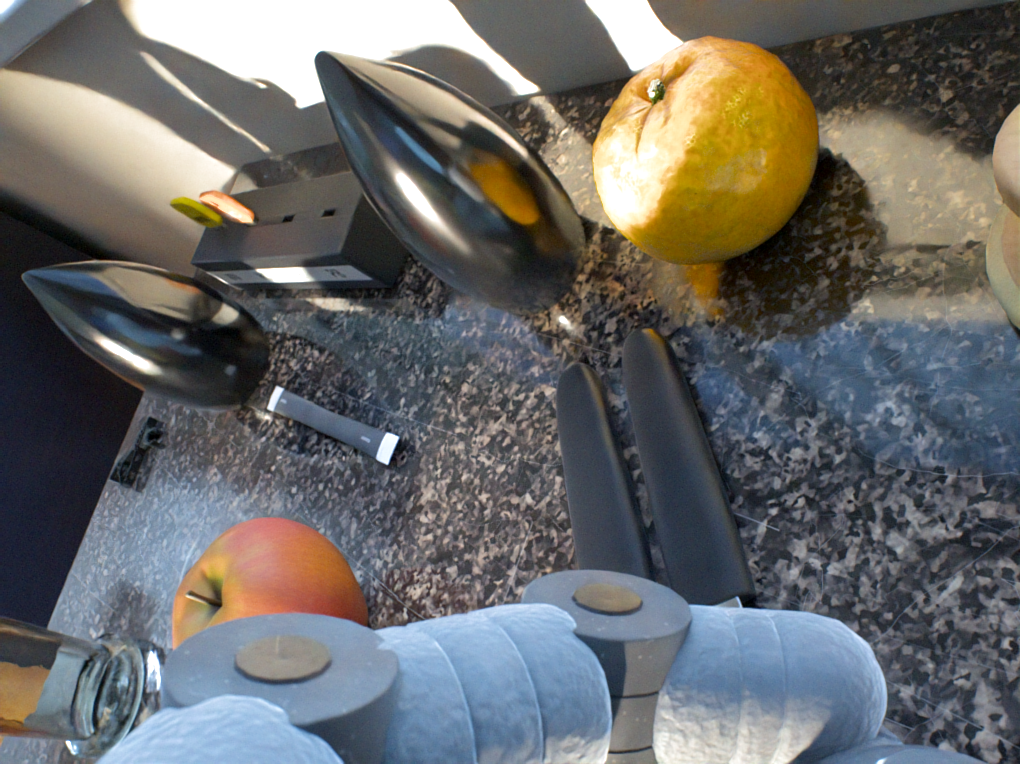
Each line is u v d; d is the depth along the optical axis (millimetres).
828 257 256
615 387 292
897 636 204
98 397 966
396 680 84
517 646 95
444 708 86
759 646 102
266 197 452
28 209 926
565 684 93
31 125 657
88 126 619
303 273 427
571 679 94
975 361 216
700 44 250
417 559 324
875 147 260
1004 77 239
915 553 209
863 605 212
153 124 575
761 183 238
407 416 360
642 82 258
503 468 312
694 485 248
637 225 256
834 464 231
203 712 73
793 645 102
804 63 290
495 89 398
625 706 99
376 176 270
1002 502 200
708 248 254
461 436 333
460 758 85
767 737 99
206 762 66
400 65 270
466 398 340
